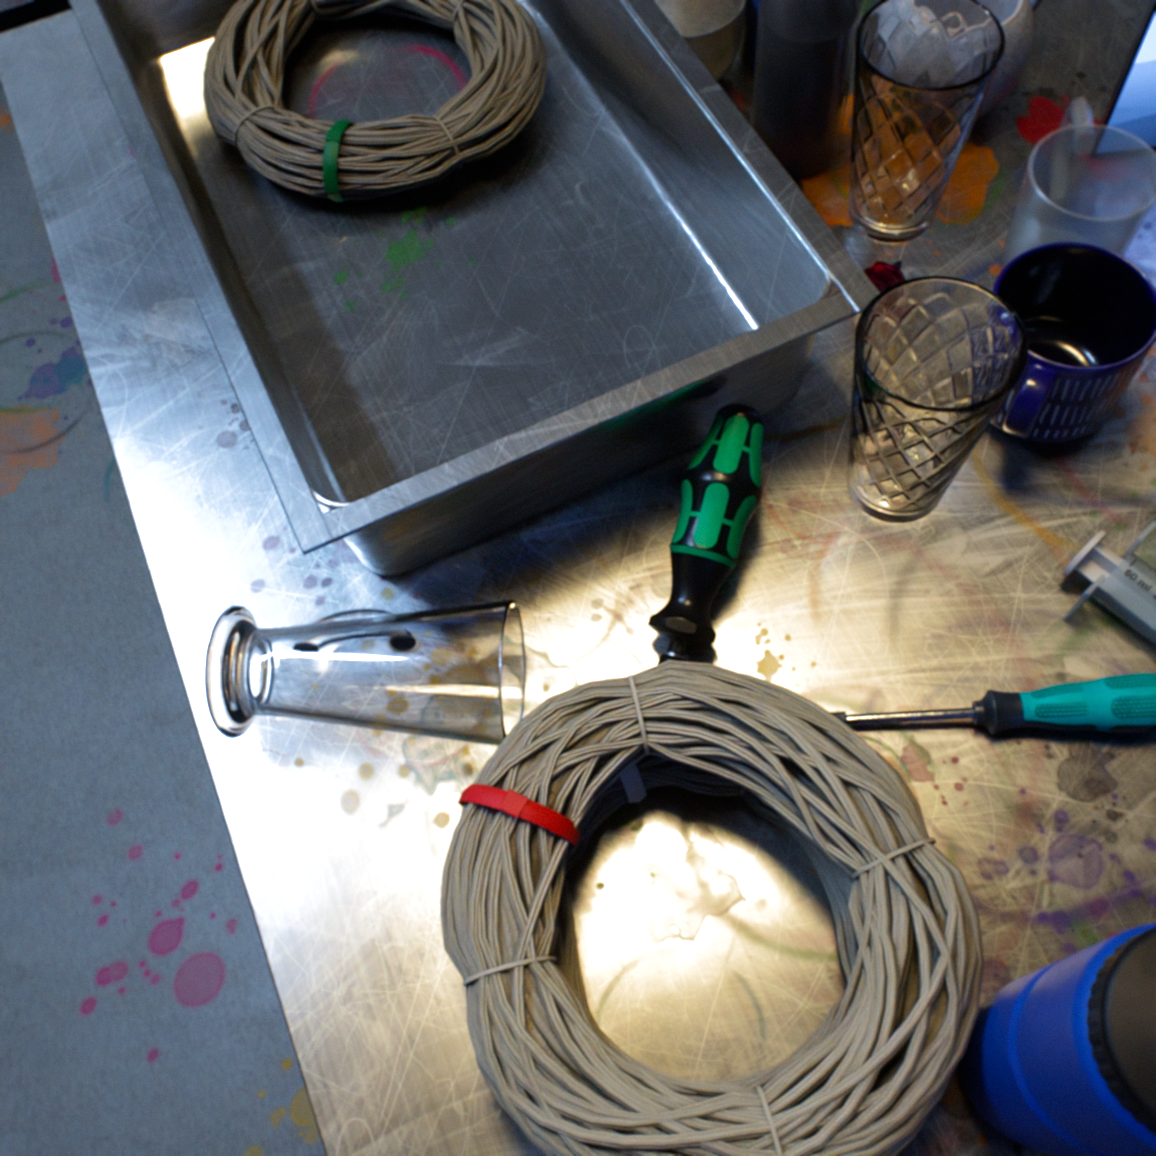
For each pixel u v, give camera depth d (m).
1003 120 0.805
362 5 0.878
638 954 0.584
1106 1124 0.383
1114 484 0.679
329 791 0.631
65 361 1.906
